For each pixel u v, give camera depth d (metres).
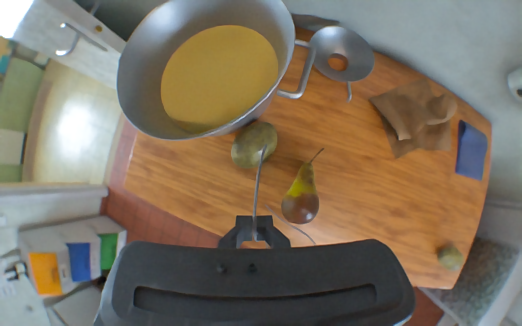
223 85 0.364
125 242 1.387
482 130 0.322
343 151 0.374
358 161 0.369
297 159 0.384
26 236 0.551
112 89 1.482
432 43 0.253
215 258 0.114
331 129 0.379
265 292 0.094
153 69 0.353
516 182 0.441
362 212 0.363
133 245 0.115
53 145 1.609
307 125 0.385
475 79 0.247
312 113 0.384
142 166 0.425
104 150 1.454
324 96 0.383
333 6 0.297
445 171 0.340
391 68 0.367
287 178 0.385
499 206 0.779
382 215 0.357
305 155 0.382
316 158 0.380
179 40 0.368
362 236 0.360
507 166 0.416
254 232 0.171
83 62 0.571
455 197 0.332
